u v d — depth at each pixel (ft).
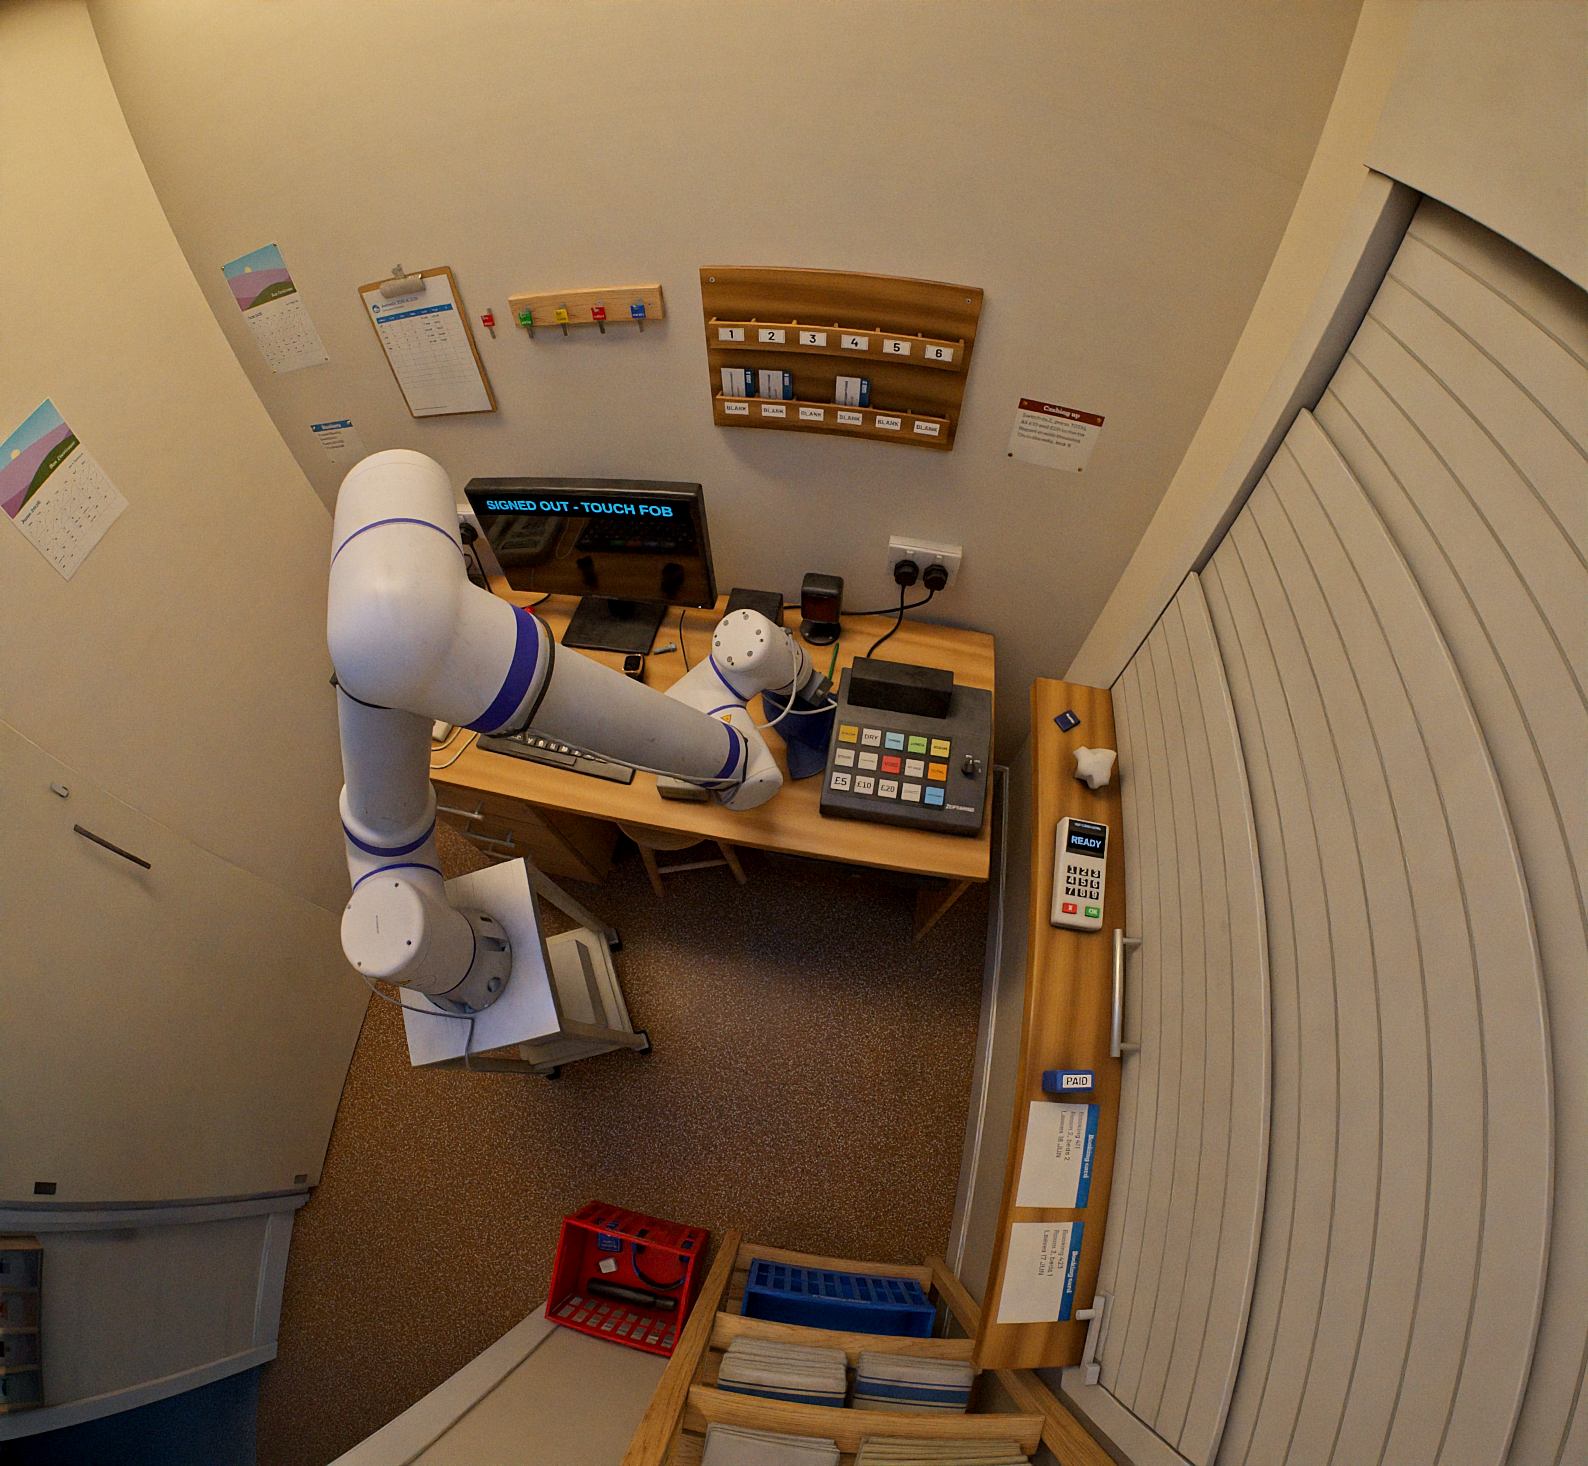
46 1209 1.398
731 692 3.171
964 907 5.899
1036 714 3.340
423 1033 3.046
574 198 2.167
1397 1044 1.014
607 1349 3.267
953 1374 2.257
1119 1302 1.679
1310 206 1.424
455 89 1.587
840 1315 3.701
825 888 6.002
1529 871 0.767
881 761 3.690
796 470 3.578
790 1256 4.003
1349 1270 0.841
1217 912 1.973
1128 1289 1.667
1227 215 1.694
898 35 1.402
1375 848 1.274
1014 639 4.554
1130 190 1.762
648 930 5.770
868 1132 4.860
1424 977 0.990
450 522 1.660
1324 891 1.461
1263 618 1.979
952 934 5.767
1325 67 0.930
